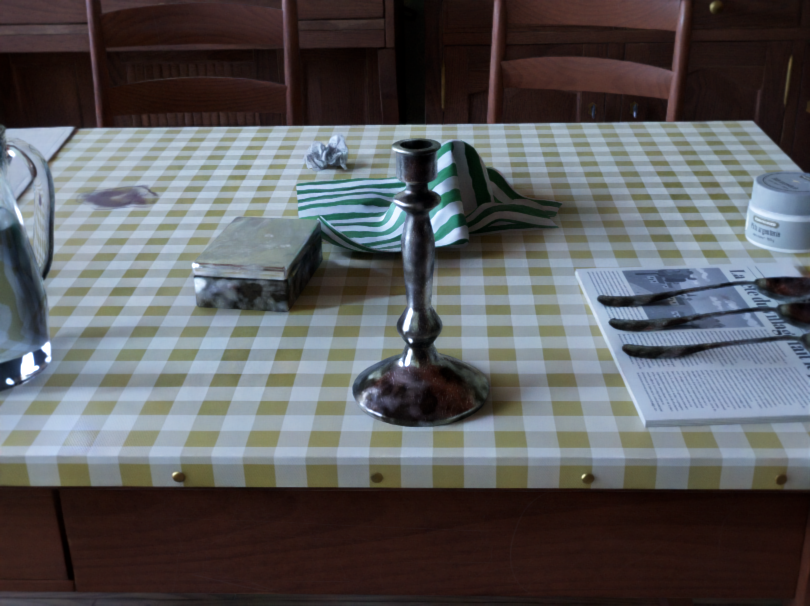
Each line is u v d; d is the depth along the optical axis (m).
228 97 1.908
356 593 0.879
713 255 1.087
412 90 3.167
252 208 1.251
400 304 0.994
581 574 0.861
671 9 1.891
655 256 1.088
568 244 1.124
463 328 0.944
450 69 2.678
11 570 0.881
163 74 2.799
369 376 0.832
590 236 1.143
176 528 0.859
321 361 0.893
